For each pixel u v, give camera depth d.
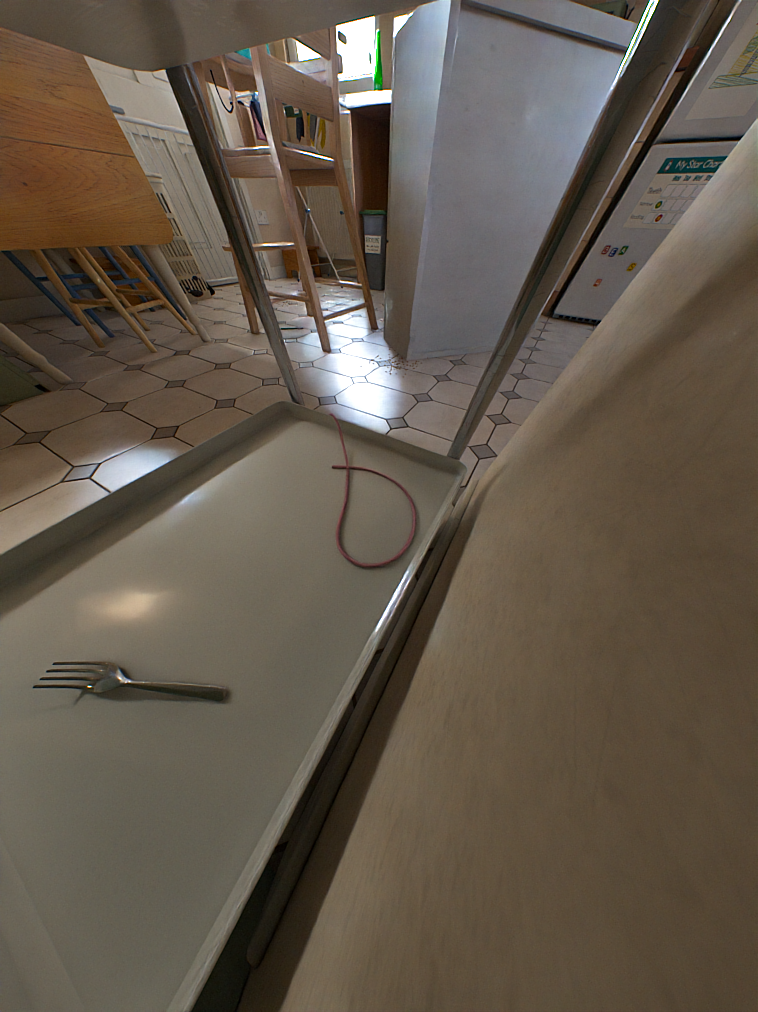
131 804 0.138
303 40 0.615
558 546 0.089
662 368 0.087
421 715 0.125
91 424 0.685
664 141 0.995
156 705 0.165
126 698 0.167
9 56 0.505
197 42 0.124
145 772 0.146
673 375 0.079
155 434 0.662
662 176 1.028
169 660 0.182
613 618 0.054
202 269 1.860
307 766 0.147
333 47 0.671
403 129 0.649
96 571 0.225
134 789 0.141
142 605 0.207
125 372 0.907
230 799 0.140
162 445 0.632
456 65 0.503
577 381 0.181
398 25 1.318
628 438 0.084
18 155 0.559
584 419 0.130
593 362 0.169
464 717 0.088
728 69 0.829
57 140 0.588
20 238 0.607
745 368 0.056
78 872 0.123
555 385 0.252
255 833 0.132
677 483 0.056
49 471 0.560
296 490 0.298
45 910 0.116
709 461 0.052
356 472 0.321
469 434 0.267
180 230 1.420
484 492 0.319
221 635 0.194
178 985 0.106
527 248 0.843
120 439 0.644
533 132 0.617
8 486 0.527
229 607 0.208
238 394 0.820
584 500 0.089
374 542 0.253
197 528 0.258
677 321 0.094
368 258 1.896
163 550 0.241
